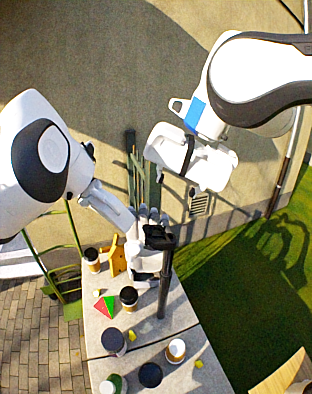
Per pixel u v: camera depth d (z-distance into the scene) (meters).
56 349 0.903
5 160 0.117
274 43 0.086
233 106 0.133
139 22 0.752
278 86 0.097
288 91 0.093
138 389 0.323
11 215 0.142
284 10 0.829
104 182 1.229
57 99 0.833
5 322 0.929
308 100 0.086
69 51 0.714
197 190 0.376
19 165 0.122
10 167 0.118
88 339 0.432
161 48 0.884
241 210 2.044
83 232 1.371
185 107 0.277
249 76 0.108
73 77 0.806
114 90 0.939
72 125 0.950
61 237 1.312
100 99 0.937
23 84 0.692
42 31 0.578
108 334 0.380
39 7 0.482
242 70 0.110
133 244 0.469
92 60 0.795
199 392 0.310
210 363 0.380
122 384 0.261
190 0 0.728
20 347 0.814
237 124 0.148
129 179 1.215
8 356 0.711
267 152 1.727
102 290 0.593
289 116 0.151
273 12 0.842
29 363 0.742
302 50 0.070
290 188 2.444
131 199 1.304
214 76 0.134
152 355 0.411
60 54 0.702
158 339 0.456
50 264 1.389
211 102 0.162
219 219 1.942
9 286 1.231
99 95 0.922
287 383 0.254
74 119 0.937
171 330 0.480
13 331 0.896
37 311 1.118
